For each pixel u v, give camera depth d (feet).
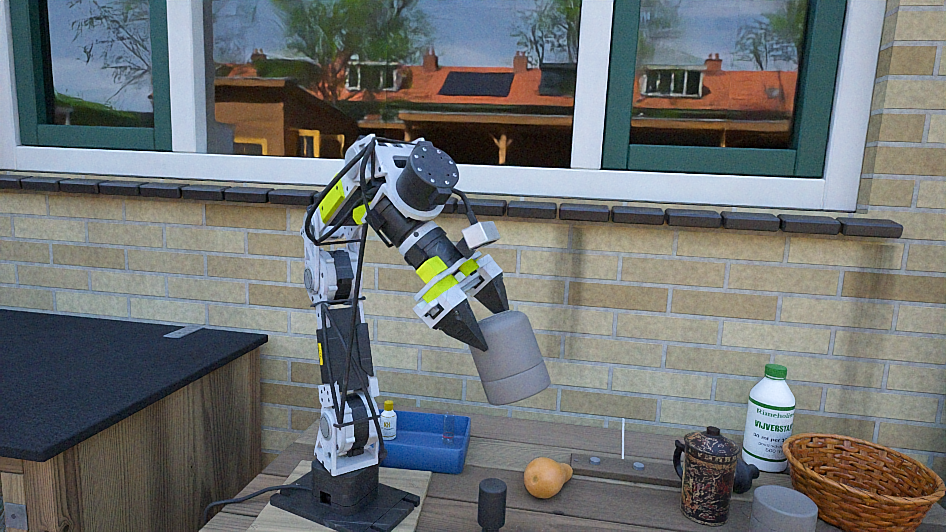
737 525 3.040
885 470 3.368
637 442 3.955
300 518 2.886
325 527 2.822
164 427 3.495
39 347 3.968
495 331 2.193
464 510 3.067
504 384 2.193
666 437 4.052
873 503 2.871
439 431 3.897
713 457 2.954
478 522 2.807
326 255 2.888
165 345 4.129
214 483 4.056
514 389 2.185
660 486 3.396
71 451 2.824
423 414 3.890
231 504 3.029
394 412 3.817
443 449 3.399
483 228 2.166
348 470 2.870
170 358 3.862
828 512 3.045
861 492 2.880
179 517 3.697
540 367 2.239
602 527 2.971
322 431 2.870
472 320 2.161
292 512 2.923
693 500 3.044
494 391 2.222
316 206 2.345
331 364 2.807
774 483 3.488
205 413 3.895
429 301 2.153
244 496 3.049
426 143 2.177
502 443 3.853
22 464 2.749
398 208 2.176
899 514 2.877
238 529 2.825
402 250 2.309
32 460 2.606
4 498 2.802
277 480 3.280
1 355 3.778
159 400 3.434
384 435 3.786
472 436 3.950
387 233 2.320
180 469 3.674
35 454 2.596
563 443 3.892
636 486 3.395
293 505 2.938
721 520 3.022
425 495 3.163
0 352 3.834
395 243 2.320
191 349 4.066
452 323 2.101
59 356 3.807
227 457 4.196
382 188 2.217
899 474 3.306
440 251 2.267
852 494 2.923
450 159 2.190
